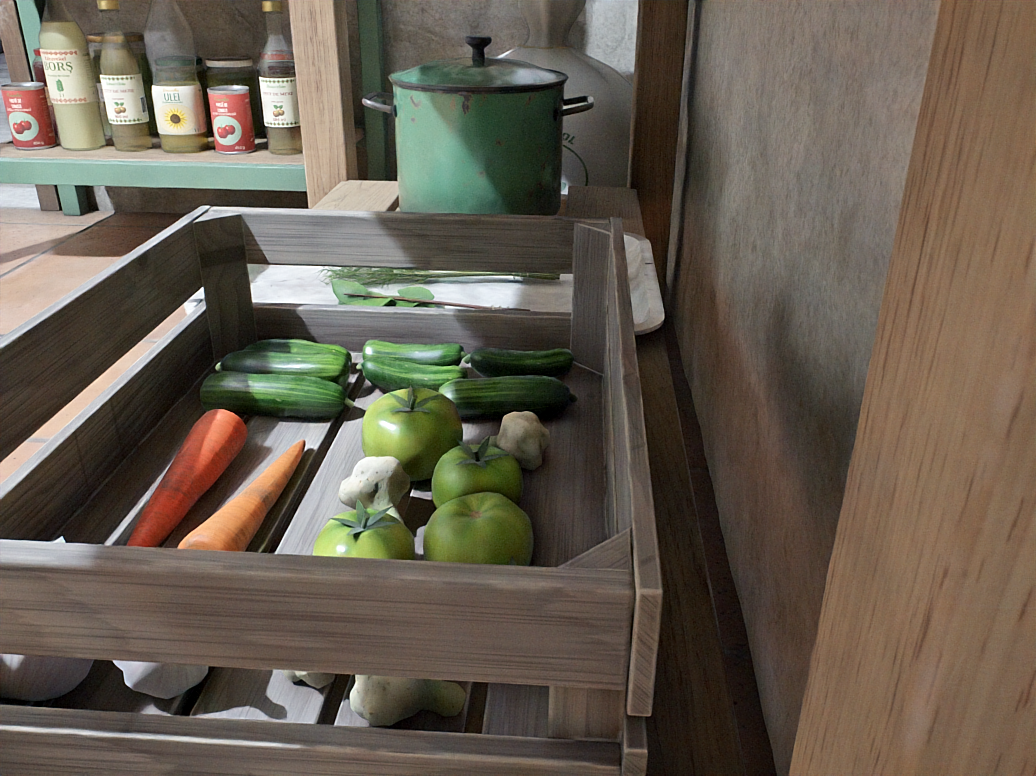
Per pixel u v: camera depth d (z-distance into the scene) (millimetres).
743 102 870
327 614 308
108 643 321
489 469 523
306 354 688
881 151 457
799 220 638
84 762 349
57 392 519
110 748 345
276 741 339
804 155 630
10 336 480
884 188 451
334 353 685
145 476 582
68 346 528
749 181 827
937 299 172
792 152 666
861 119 498
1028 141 139
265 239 722
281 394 639
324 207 1221
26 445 1057
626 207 1235
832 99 571
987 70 154
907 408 185
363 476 519
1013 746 176
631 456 372
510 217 702
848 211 513
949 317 166
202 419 589
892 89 447
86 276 1596
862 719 205
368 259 724
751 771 646
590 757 334
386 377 680
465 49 1791
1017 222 141
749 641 762
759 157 796
